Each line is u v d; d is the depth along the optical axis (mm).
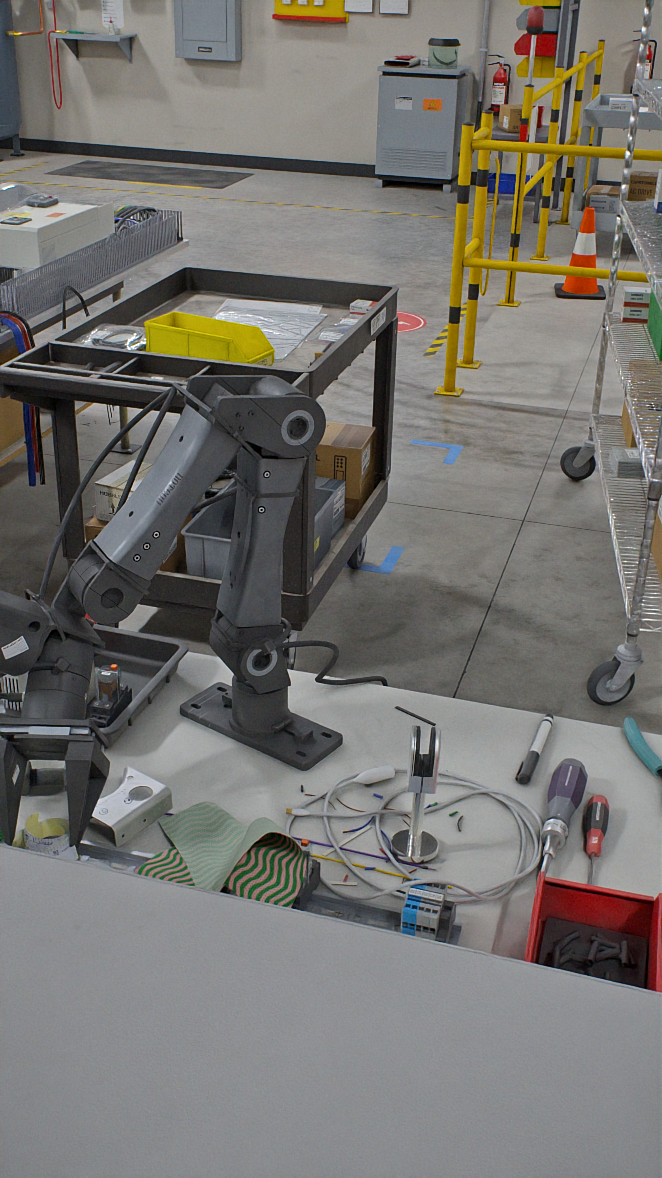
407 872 1216
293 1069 473
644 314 4059
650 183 7898
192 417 1234
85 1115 453
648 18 3775
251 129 10251
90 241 4128
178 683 1527
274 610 1348
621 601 3654
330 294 3534
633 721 1453
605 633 3480
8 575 3705
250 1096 462
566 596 3673
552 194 9643
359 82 9850
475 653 3363
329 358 2898
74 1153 439
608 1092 468
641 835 1287
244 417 1218
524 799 1336
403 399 5233
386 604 3601
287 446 1255
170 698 1496
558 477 4500
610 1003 507
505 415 5084
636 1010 504
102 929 537
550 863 1244
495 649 3385
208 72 10151
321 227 8338
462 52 9543
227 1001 502
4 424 3896
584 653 3378
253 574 1316
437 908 1118
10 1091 461
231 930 538
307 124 10105
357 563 3757
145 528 1228
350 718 1467
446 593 3671
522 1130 452
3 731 1219
